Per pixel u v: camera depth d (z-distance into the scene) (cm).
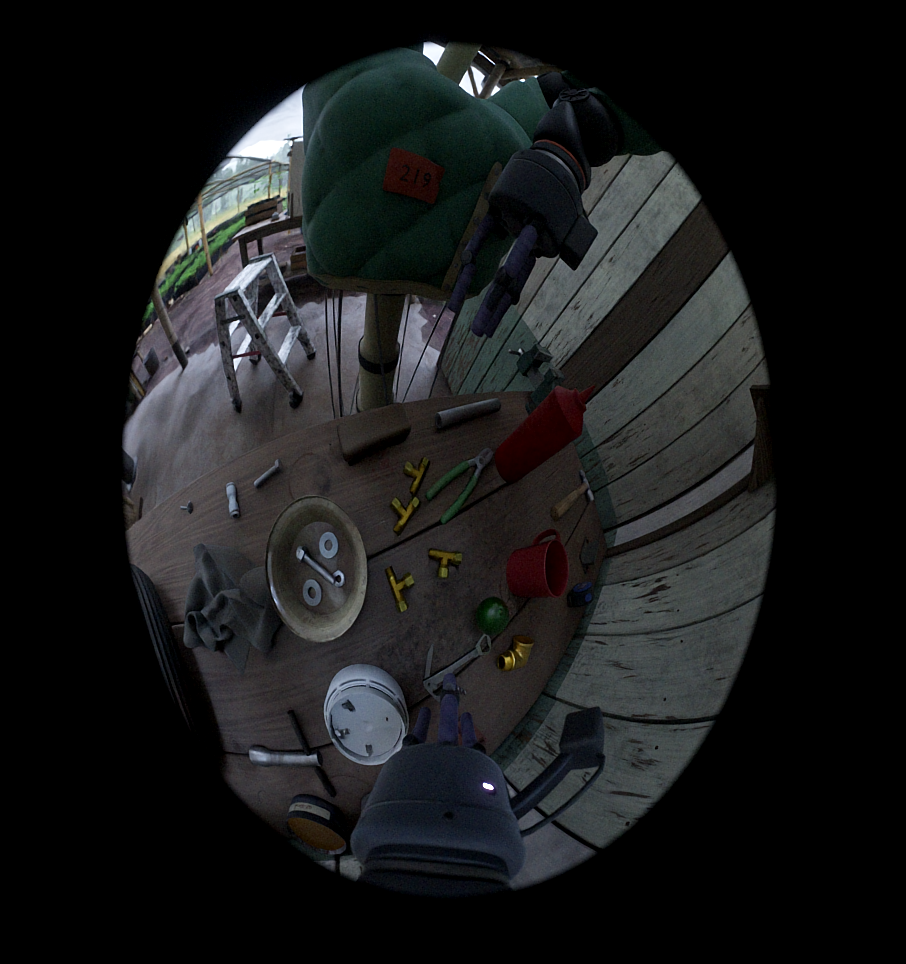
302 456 22.9
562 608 34.8
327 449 25.2
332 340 128.2
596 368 58.0
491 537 32.9
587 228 6.6
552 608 33.5
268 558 14.1
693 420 23.2
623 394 49.9
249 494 16.6
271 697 8.6
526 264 13.0
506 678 24.3
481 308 13.3
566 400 23.5
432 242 15.6
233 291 24.9
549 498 44.3
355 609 17.7
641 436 46.0
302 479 22.0
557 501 45.7
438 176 8.9
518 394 53.9
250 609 11.4
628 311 37.3
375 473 27.7
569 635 33.1
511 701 22.7
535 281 69.0
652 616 18.1
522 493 40.2
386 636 20.5
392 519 26.6
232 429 67.1
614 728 8.4
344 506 24.0
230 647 7.4
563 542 41.8
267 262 39.8
